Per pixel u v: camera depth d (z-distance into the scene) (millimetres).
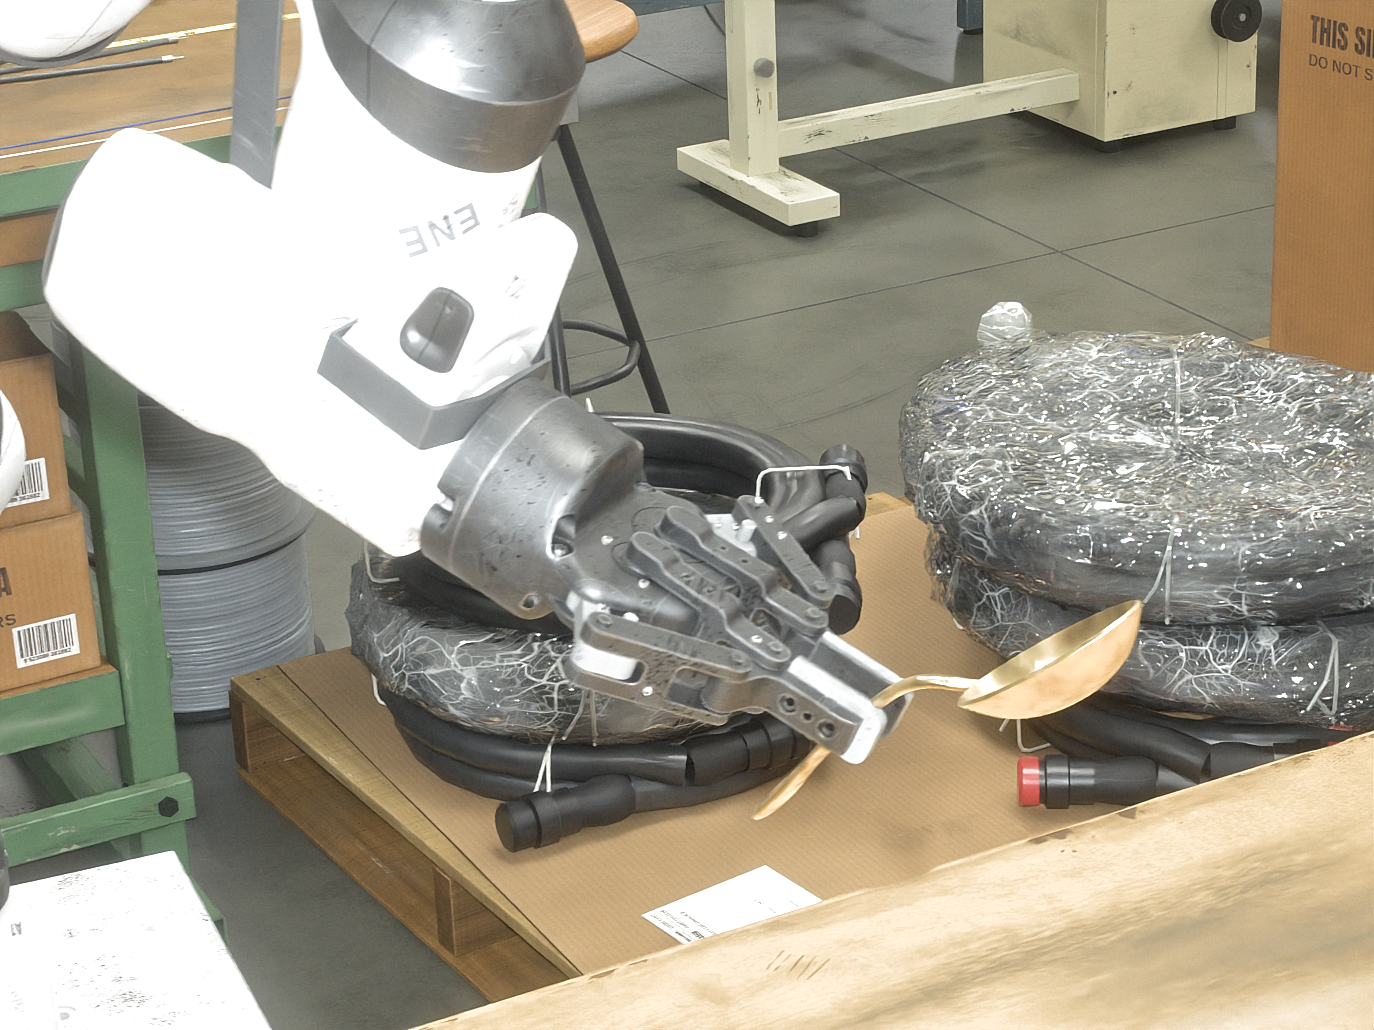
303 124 1165
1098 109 5660
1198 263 5122
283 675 3556
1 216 2803
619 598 1075
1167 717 3182
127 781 3241
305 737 3412
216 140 2835
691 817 3205
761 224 5400
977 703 995
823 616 1106
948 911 1532
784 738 3205
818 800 3228
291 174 1176
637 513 1118
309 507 3779
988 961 1488
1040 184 5549
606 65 6402
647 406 4624
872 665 1094
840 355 4791
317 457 1104
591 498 1092
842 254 5234
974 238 5285
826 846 3139
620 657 1055
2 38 1290
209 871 3396
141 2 1305
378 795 3283
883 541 3829
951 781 3256
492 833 3189
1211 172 5575
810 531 3212
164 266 1114
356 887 3351
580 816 3130
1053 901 1537
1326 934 1499
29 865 3423
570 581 1076
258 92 1188
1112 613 1002
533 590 1089
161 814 3211
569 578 1077
